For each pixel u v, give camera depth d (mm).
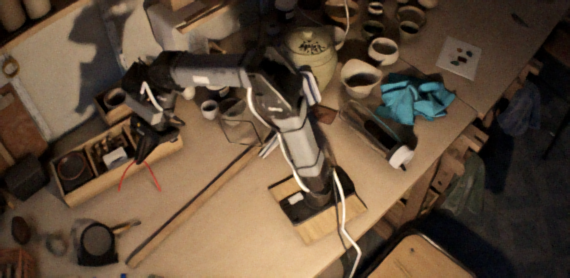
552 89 2260
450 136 1218
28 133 1098
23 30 761
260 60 752
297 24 1558
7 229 1023
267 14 1607
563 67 1793
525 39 1522
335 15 1583
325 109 1285
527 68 1477
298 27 1271
